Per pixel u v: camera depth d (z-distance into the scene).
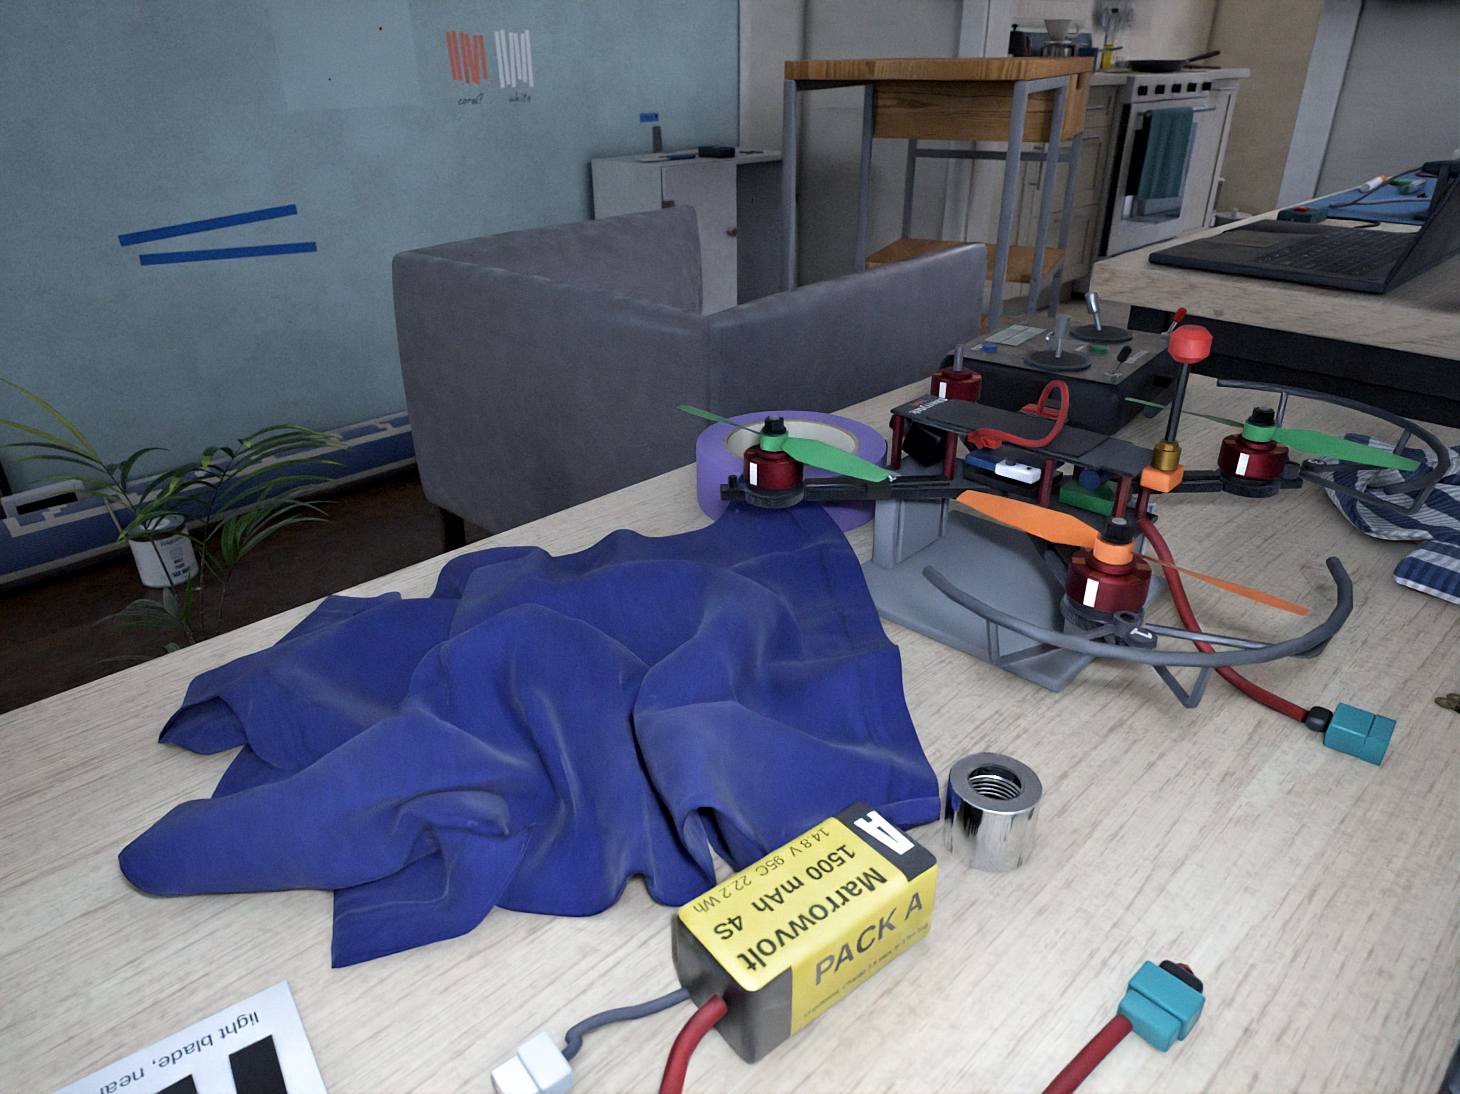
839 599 0.461
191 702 0.383
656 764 0.316
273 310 2.402
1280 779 0.355
